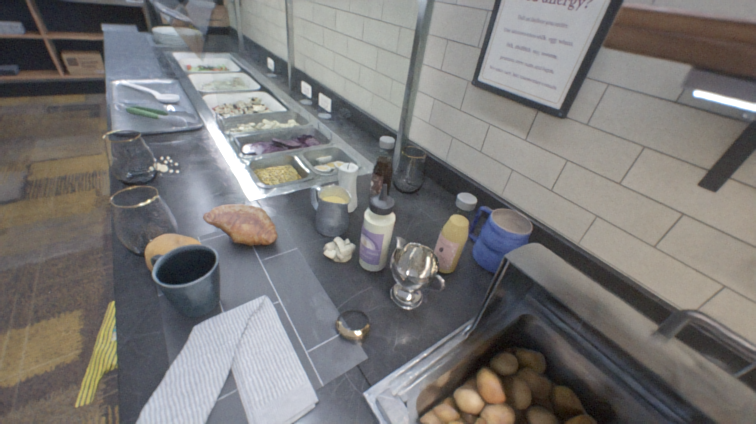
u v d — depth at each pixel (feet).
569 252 2.140
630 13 0.726
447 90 2.710
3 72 9.675
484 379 1.565
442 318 1.782
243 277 1.837
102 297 4.780
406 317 1.757
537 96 2.060
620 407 1.576
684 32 0.663
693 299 1.696
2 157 7.370
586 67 1.783
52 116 9.361
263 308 1.631
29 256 5.216
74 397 3.691
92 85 11.009
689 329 1.703
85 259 5.310
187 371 1.355
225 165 2.830
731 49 0.617
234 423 1.247
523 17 2.004
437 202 2.777
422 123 3.071
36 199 6.355
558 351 1.788
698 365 0.995
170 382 1.312
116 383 3.865
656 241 1.765
